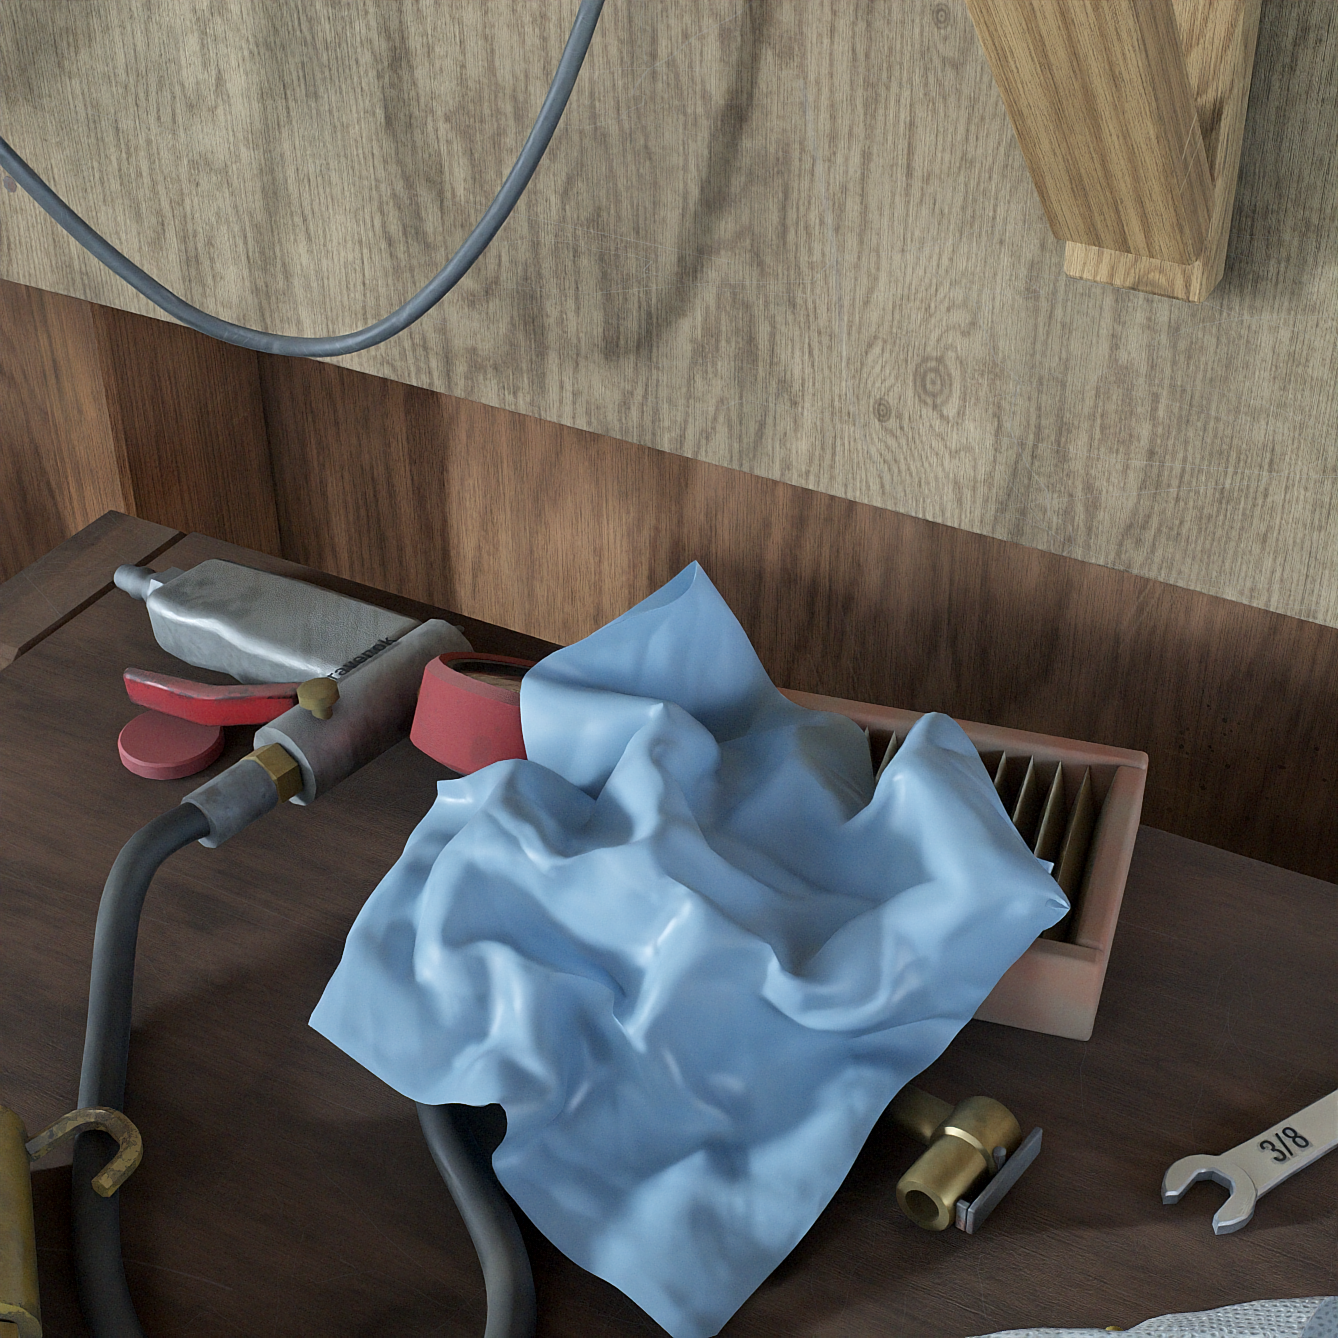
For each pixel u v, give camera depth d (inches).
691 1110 20.32
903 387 24.82
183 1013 22.23
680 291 25.63
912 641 31.79
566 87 23.28
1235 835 30.75
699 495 32.32
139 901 22.63
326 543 36.80
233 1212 20.06
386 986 20.43
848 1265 19.53
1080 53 17.76
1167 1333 17.27
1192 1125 20.90
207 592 27.02
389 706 24.75
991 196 23.04
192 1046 21.84
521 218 26.22
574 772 23.03
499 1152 19.77
